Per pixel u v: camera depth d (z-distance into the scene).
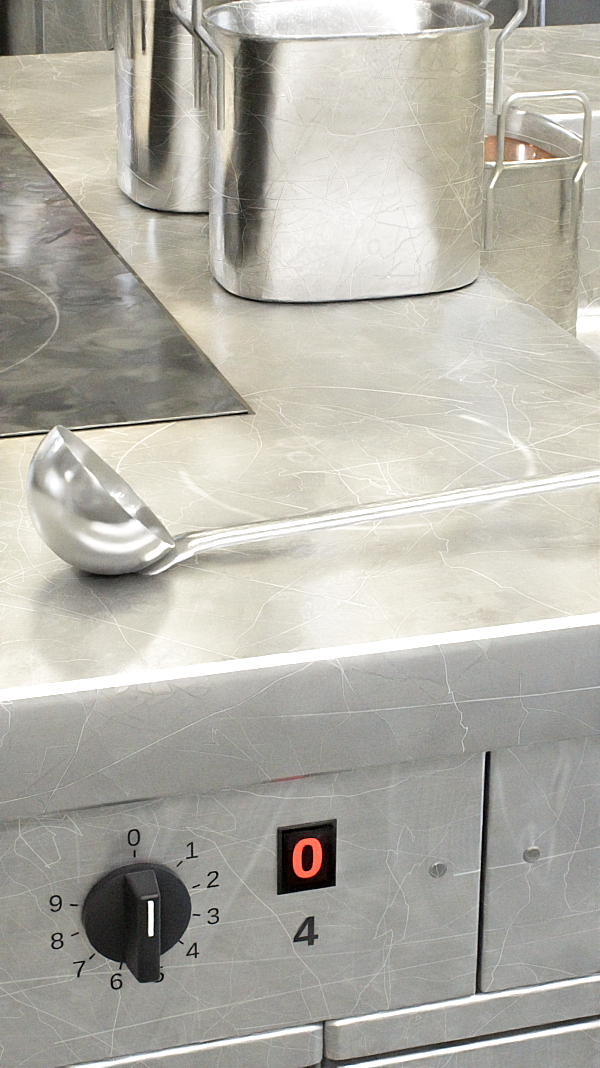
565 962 0.984
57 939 0.906
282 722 0.865
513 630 0.883
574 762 0.947
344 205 1.228
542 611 0.896
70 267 1.301
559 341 1.193
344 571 0.929
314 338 1.195
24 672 0.846
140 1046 0.936
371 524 0.973
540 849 0.958
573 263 1.452
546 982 0.988
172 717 0.850
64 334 1.194
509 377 1.142
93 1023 0.926
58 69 1.777
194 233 1.370
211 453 1.046
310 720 0.868
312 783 0.914
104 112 1.648
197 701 0.851
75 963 0.913
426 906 0.952
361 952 0.951
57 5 2.935
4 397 1.108
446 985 0.970
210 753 0.861
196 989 0.934
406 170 1.230
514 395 1.118
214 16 1.255
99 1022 0.926
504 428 1.078
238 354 1.171
